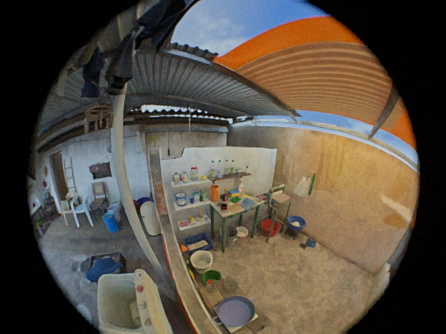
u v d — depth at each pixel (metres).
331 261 1.064
